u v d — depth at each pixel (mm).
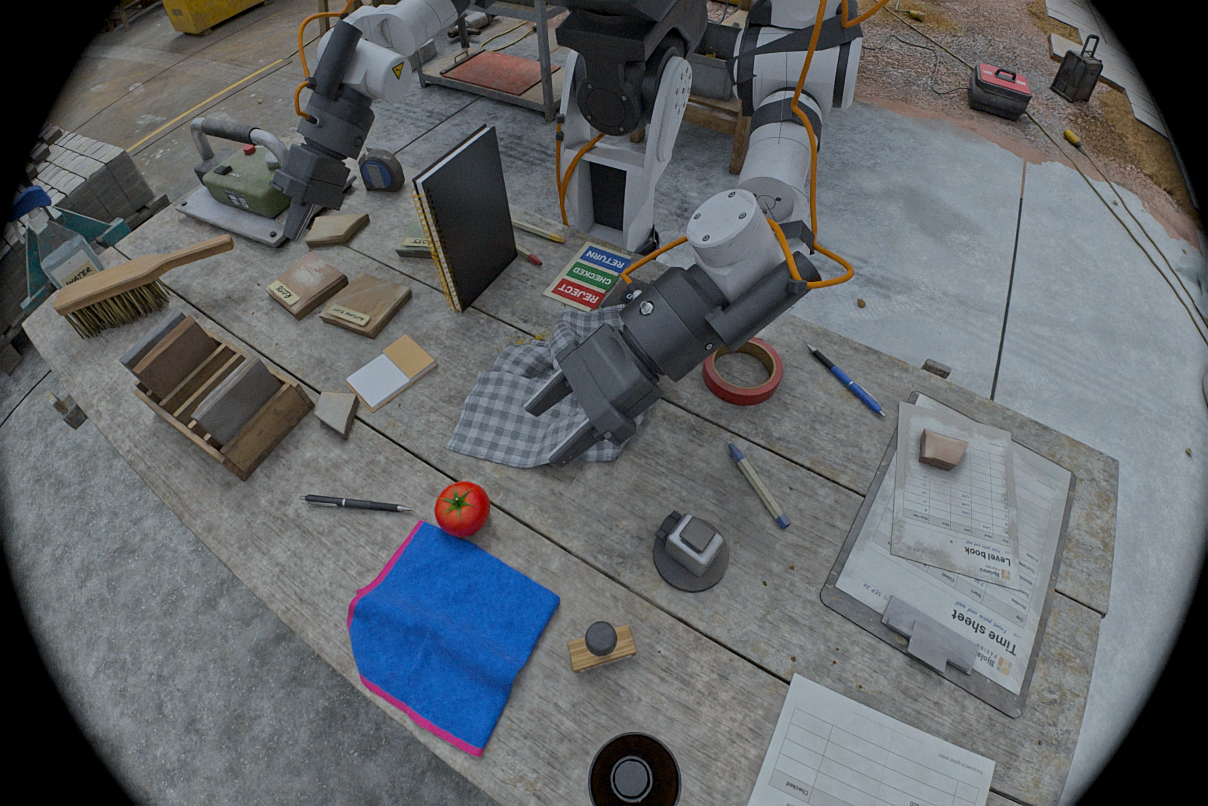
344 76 665
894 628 513
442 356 732
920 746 453
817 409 673
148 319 789
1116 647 1161
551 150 2447
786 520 577
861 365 713
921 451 620
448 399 690
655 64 712
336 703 1156
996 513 580
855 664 501
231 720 1123
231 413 583
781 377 673
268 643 1229
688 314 465
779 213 529
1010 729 455
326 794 1046
